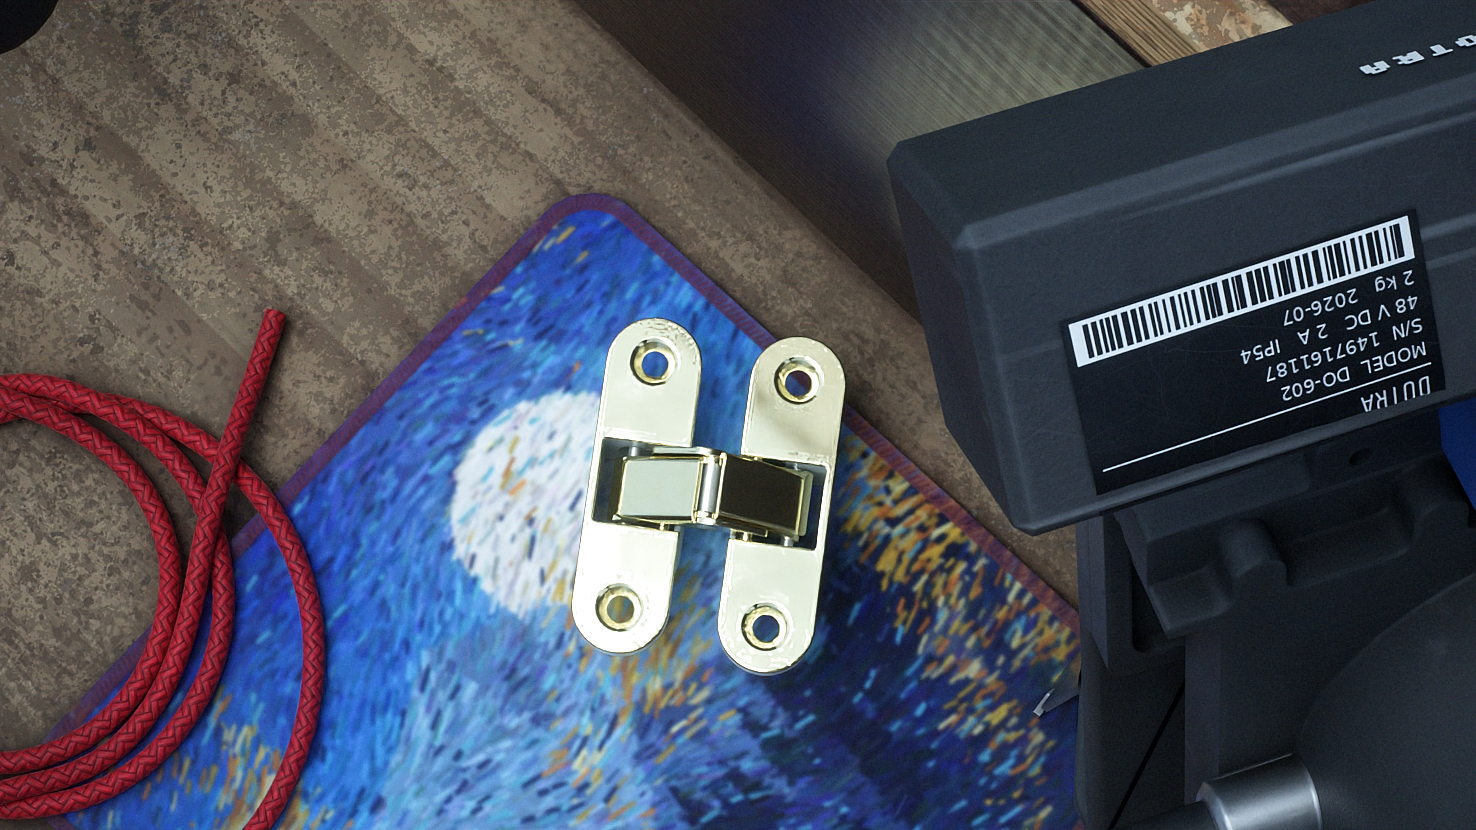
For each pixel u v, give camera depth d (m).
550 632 0.810
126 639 0.814
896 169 0.302
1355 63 0.296
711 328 0.825
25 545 0.819
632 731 0.805
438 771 0.803
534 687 0.807
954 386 0.304
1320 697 0.359
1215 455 0.295
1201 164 0.285
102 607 0.816
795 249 0.834
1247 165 0.285
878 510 0.816
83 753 0.804
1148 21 0.526
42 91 0.843
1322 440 0.297
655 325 0.799
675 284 0.828
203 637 0.809
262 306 0.831
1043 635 0.809
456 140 0.840
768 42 0.720
